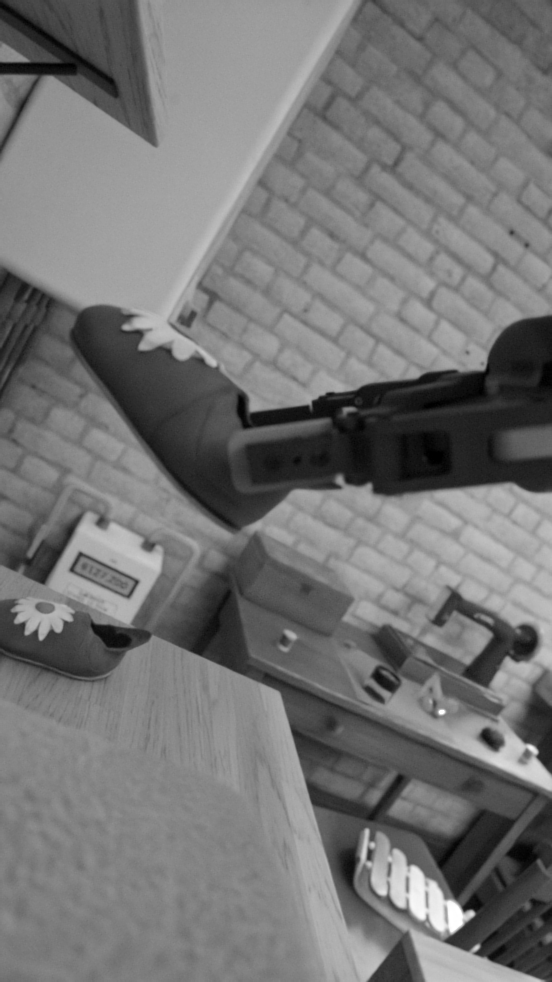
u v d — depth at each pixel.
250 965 0.097
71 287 0.710
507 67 1.362
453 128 1.374
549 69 1.380
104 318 0.216
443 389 0.195
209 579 1.570
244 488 0.190
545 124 1.412
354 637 1.538
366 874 1.086
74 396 1.382
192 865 0.113
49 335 1.338
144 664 0.524
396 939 0.980
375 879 1.010
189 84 0.675
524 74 1.374
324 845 1.109
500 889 1.736
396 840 1.260
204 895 0.107
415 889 1.049
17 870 0.090
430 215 1.420
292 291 1.409
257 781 0.458
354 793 1.852
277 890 0.121
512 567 1.736
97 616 0.554
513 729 1.902
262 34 0.675
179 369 0.208
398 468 0.166
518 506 1.684
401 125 1.353
